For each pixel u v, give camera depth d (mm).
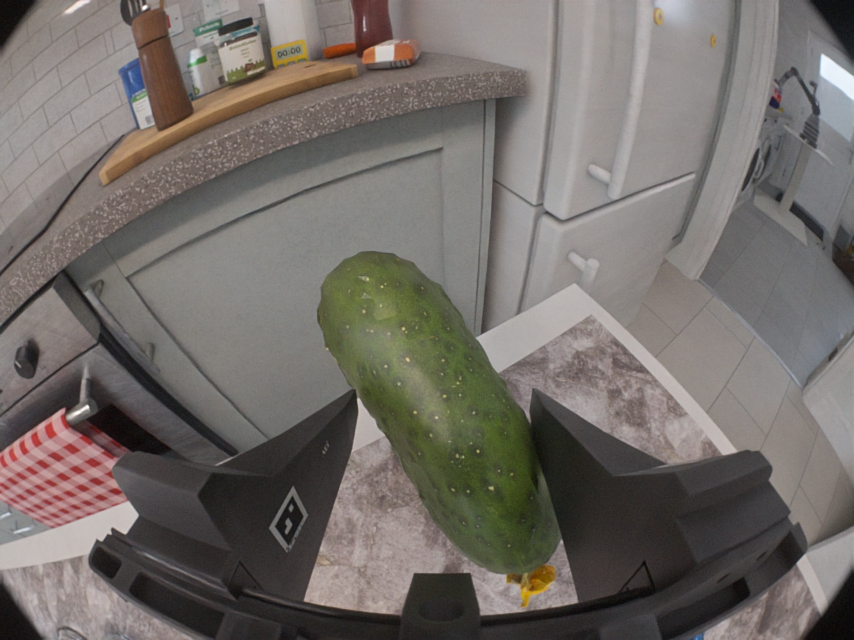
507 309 777
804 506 554
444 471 101
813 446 690
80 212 229
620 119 411
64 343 271
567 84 363
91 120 466
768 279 1329
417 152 439
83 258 271
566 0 277
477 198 548
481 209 573
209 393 520
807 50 876
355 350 114
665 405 285
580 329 355
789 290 1261
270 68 667
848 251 1334
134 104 335
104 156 422
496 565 98
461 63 409
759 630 94
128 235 298
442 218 551
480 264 664
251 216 388
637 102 320
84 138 480
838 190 1407
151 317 378
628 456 71
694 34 339
